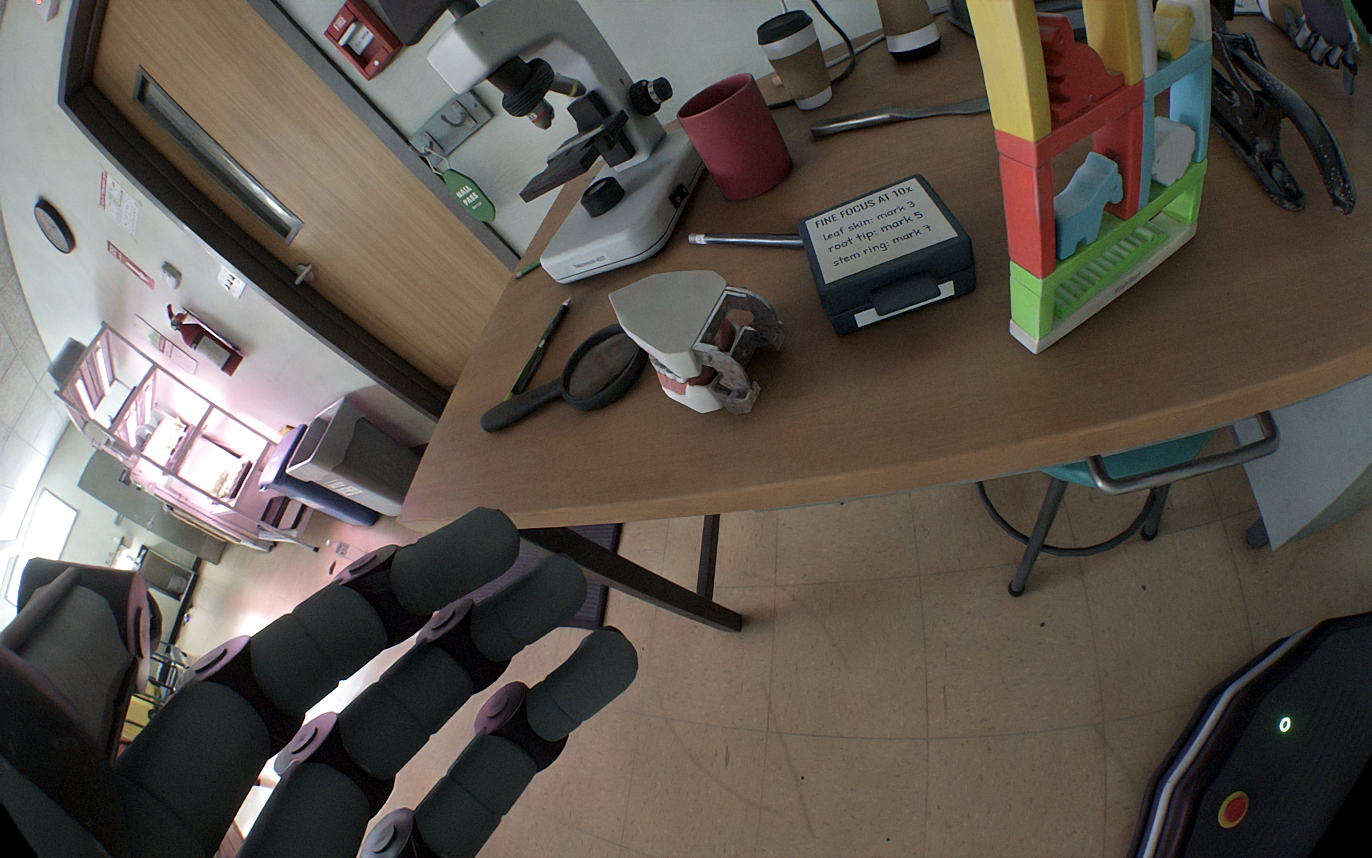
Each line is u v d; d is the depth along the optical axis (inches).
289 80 31.18
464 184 34.10
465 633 3.10
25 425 87.85
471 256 48.63
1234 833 5.95
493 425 16.23
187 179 39.80
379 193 42.20
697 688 35.47
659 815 30.02
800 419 10.04
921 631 29.30
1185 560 20.68
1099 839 14.58
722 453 10.67
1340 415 8.89
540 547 20.85
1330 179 3.08
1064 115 4.58
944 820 20.90
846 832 23.43
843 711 28.83
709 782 30.11
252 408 83.64
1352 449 7.96
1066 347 7.44
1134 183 5.38
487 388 19.34
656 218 16.79
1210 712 12.80
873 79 17.80
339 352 59.21
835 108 17.82
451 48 12.67
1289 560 15.01
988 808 19.93
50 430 118.53
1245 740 8.59
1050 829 16.89
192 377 76.77
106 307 58.39
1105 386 6.62
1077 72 4.16
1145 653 19.58
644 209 16.80
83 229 40.50
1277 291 4.86
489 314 56.36
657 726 35.01
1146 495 24.57
